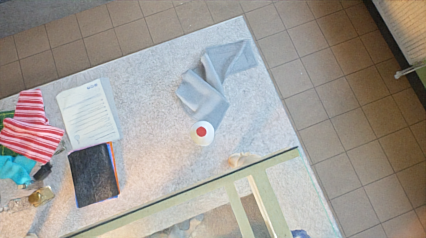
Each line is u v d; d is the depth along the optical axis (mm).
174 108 1025
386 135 1871
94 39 2047
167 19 2081
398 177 1808
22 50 2031
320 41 2032
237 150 988
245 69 1054
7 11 1829
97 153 957
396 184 1798
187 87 1023
